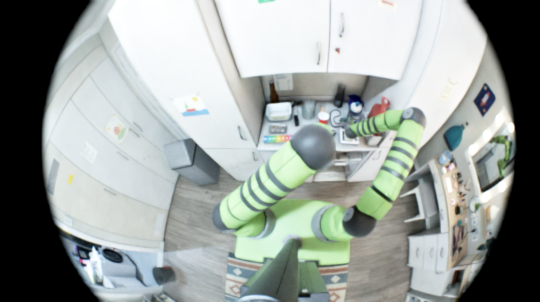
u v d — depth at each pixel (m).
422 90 0.416
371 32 0.386
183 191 1.832
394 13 0.268
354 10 0.327
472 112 0.414
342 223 0.398
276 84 1.109
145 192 1.285
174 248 1.328
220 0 0.327
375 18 0.326
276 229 0.560
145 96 1.186
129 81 0.943
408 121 0.320
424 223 1.040
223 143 0.986
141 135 1.285
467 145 0.529
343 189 1.584
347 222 0.367
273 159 0.306
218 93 0.598
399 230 1.129
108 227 0.569
